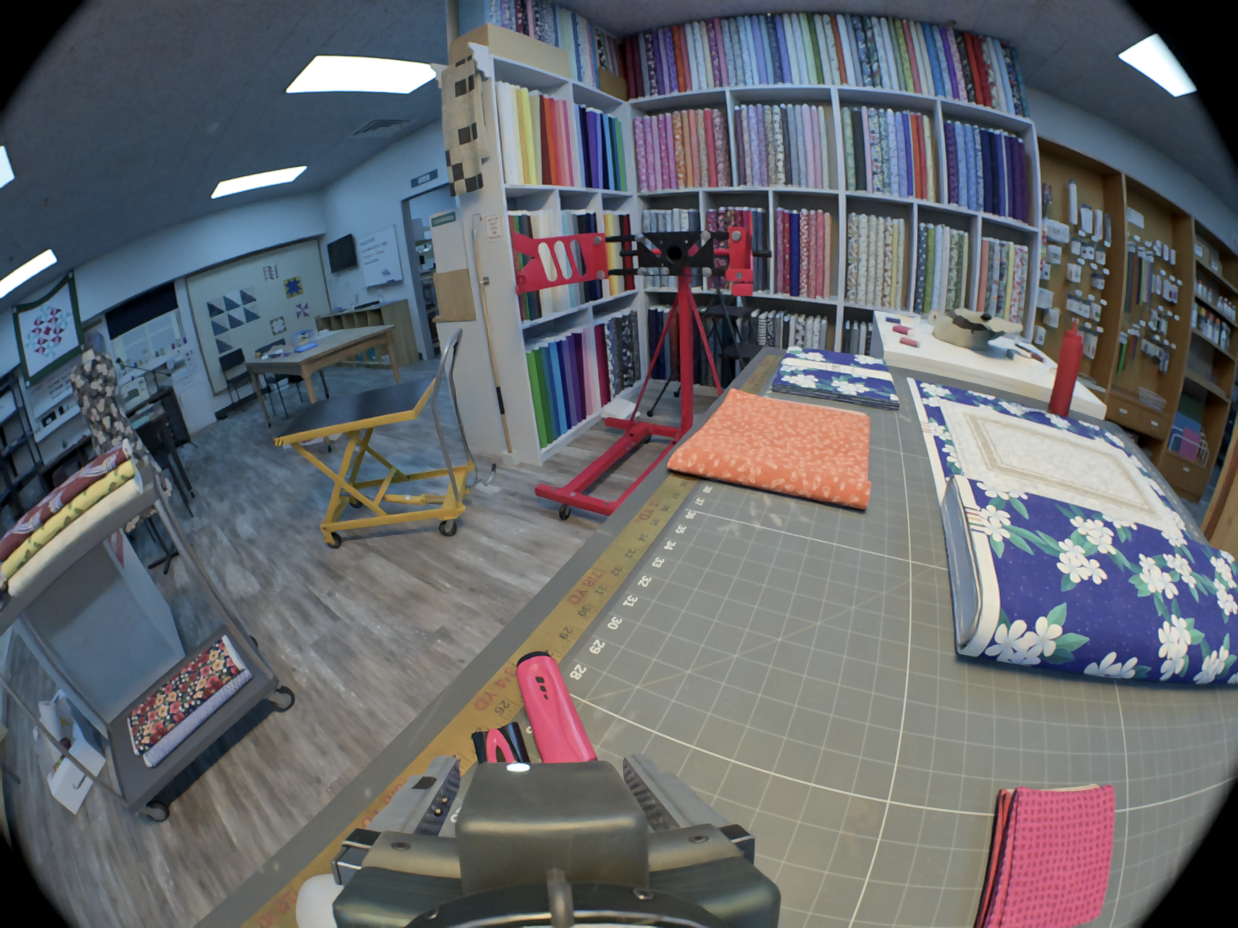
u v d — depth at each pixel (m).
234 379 4.335
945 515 0.362
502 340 2.188
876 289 2.240
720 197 2.696
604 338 2.842
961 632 0.242
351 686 1.233
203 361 4.194
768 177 2.266
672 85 2.161
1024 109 1.044
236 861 0.575
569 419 2.680
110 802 0.479
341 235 5.003
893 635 0.270
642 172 2.600
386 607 1.574
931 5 0.884
